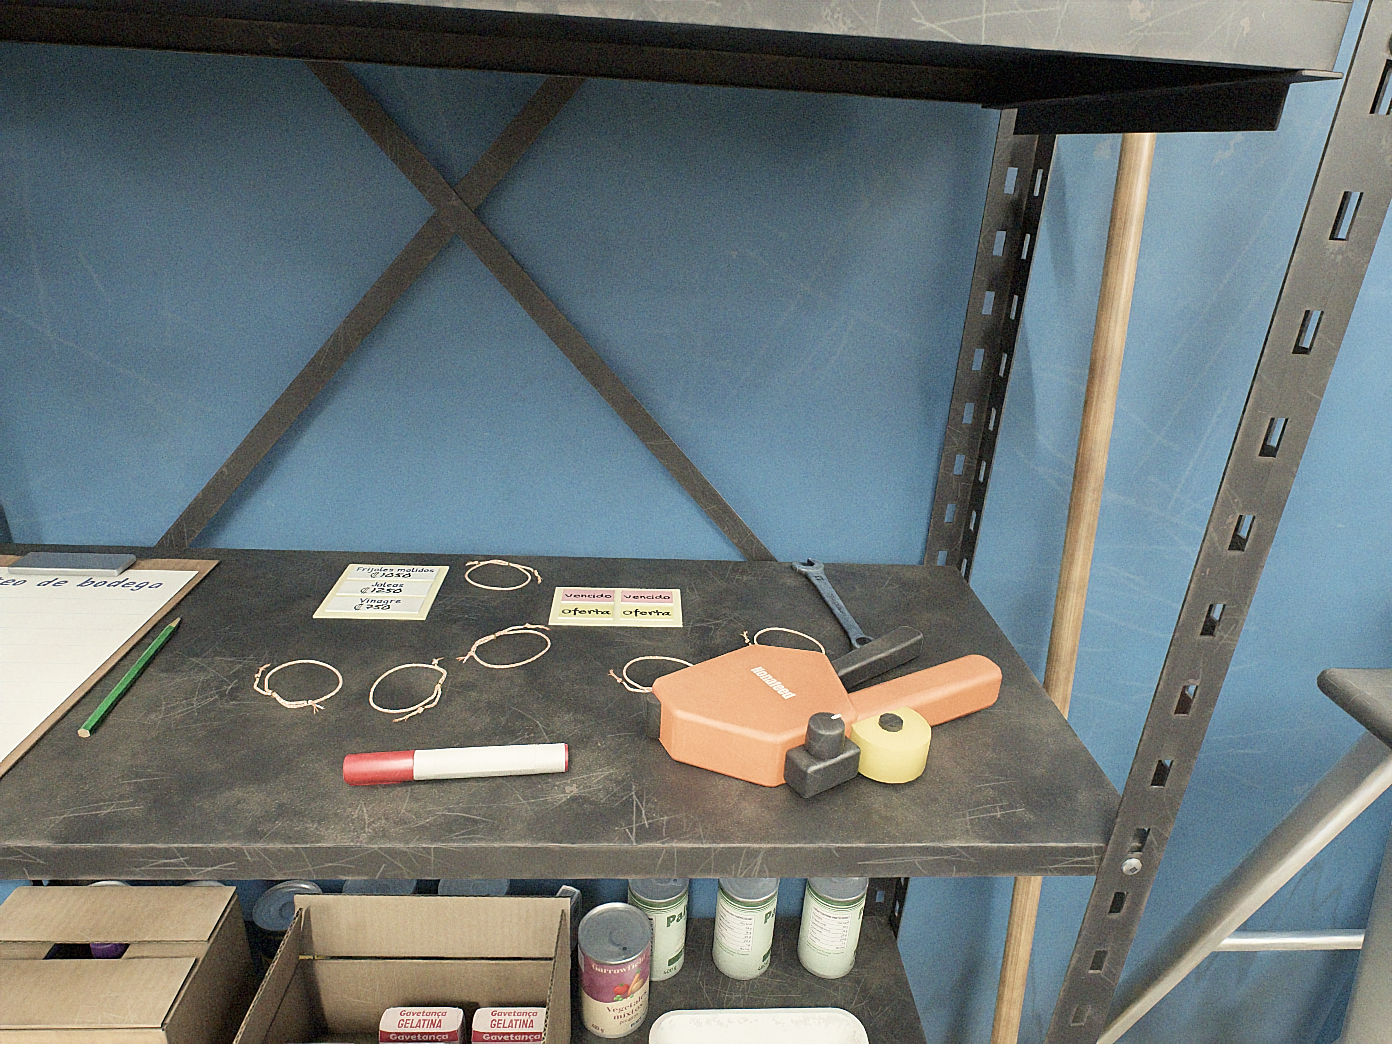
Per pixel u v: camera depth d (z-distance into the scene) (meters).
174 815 0.497
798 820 0.522
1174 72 0.461
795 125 0.723
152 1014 0.665
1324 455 0.876
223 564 0.780
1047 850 0.518
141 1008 0.668
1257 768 1.039
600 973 0.855
